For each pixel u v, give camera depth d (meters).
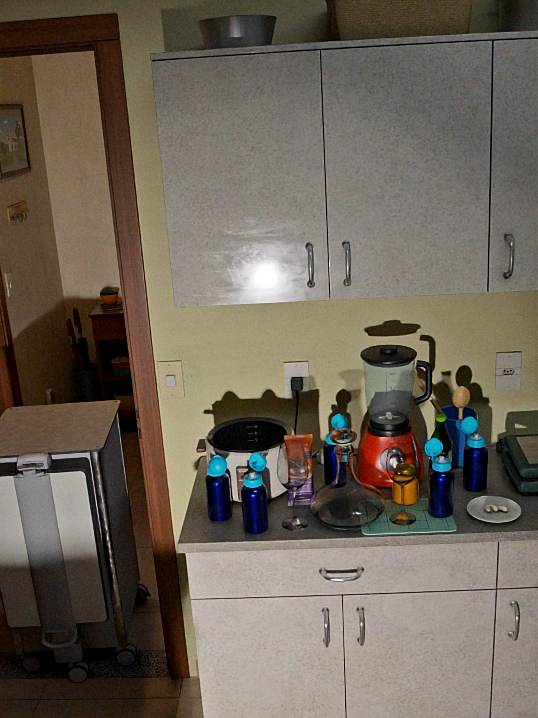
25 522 2.496
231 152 1.885
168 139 1.880
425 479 2.236
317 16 2.069
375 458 2.176
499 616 2.036
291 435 2.110
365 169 1.887
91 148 4.581
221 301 2.002
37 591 2.578
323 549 1.989
